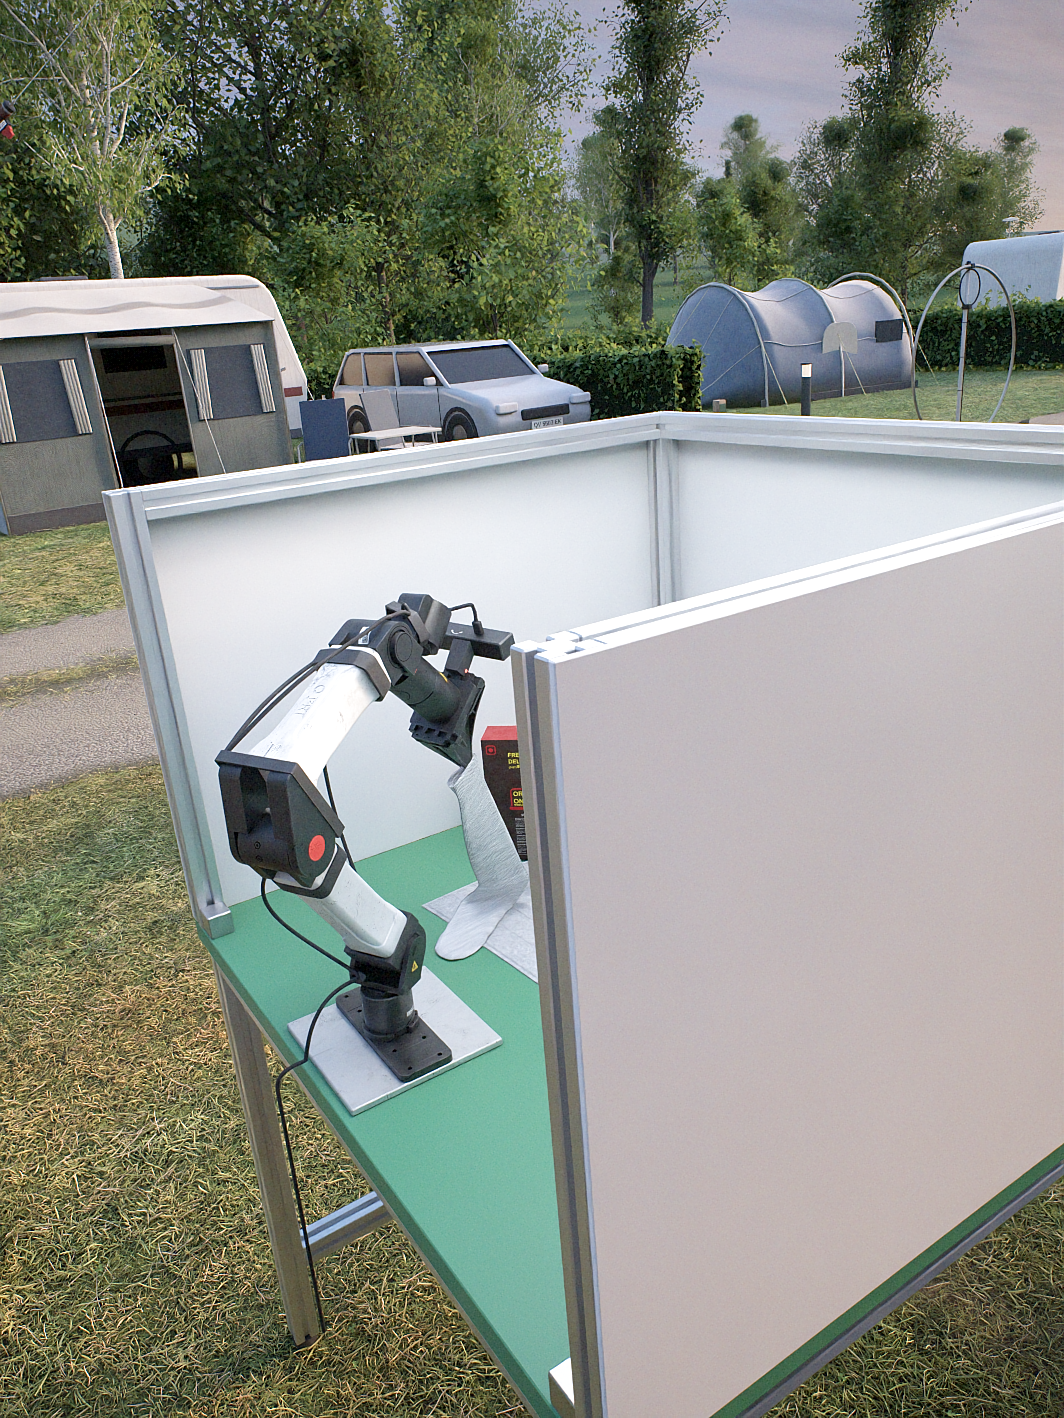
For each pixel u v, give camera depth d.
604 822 0.617
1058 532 0.796
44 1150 2.451
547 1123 1.164
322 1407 1.814
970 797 0.824
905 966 0.835
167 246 30.505
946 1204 0.976
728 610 0.638
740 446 1.746
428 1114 1.191
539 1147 1.131
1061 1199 2.092
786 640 0.662
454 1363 1.871
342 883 1.160
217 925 1.573
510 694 1.859
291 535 1.565
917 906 0.822
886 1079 0.862
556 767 0.592
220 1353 1.922
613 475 1.860
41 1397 1.874
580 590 1.885
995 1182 1.020
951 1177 0.968
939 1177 0.955
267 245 32.413
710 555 1.874
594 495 1.848
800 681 0.680
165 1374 1.896
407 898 1.645
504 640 1.313
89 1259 2.139
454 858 1.757
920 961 0.845
